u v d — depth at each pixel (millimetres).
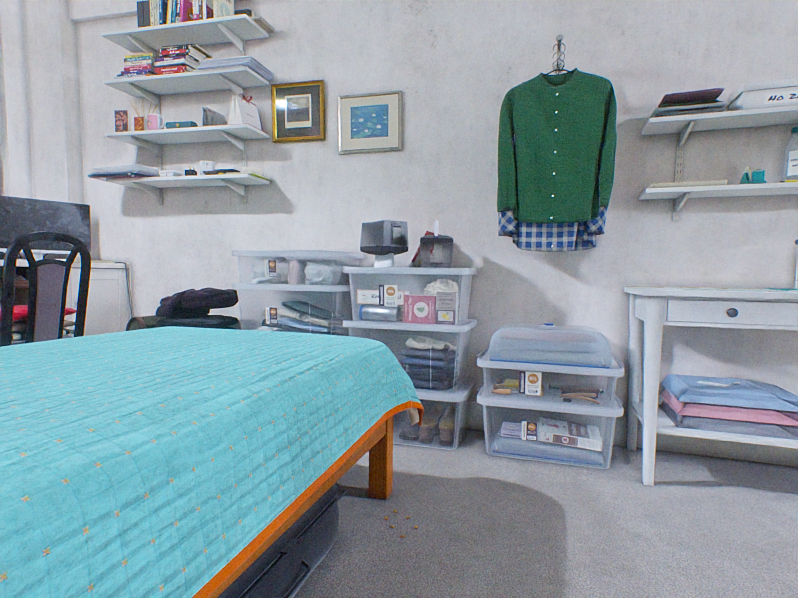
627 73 2306
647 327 1896
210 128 2683
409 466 2061
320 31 2723
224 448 828
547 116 2190
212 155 2954
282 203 2839
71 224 3055
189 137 2855
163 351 1317
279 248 2859
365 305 2403
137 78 2797
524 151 2209
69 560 573
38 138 3170
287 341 1578
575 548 1475
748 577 1369
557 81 2181
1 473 569
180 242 3048
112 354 1264
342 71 2698
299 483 1039
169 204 3056
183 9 2706
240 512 851
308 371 1193
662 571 1378
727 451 2250
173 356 1243
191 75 2702
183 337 1612
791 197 2154
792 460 2184
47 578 549
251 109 2767
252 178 2677
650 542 1522
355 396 1353
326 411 1186
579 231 2248
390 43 2615
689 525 1634
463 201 2545
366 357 1493
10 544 518
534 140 2195
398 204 2644
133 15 3050
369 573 1333
